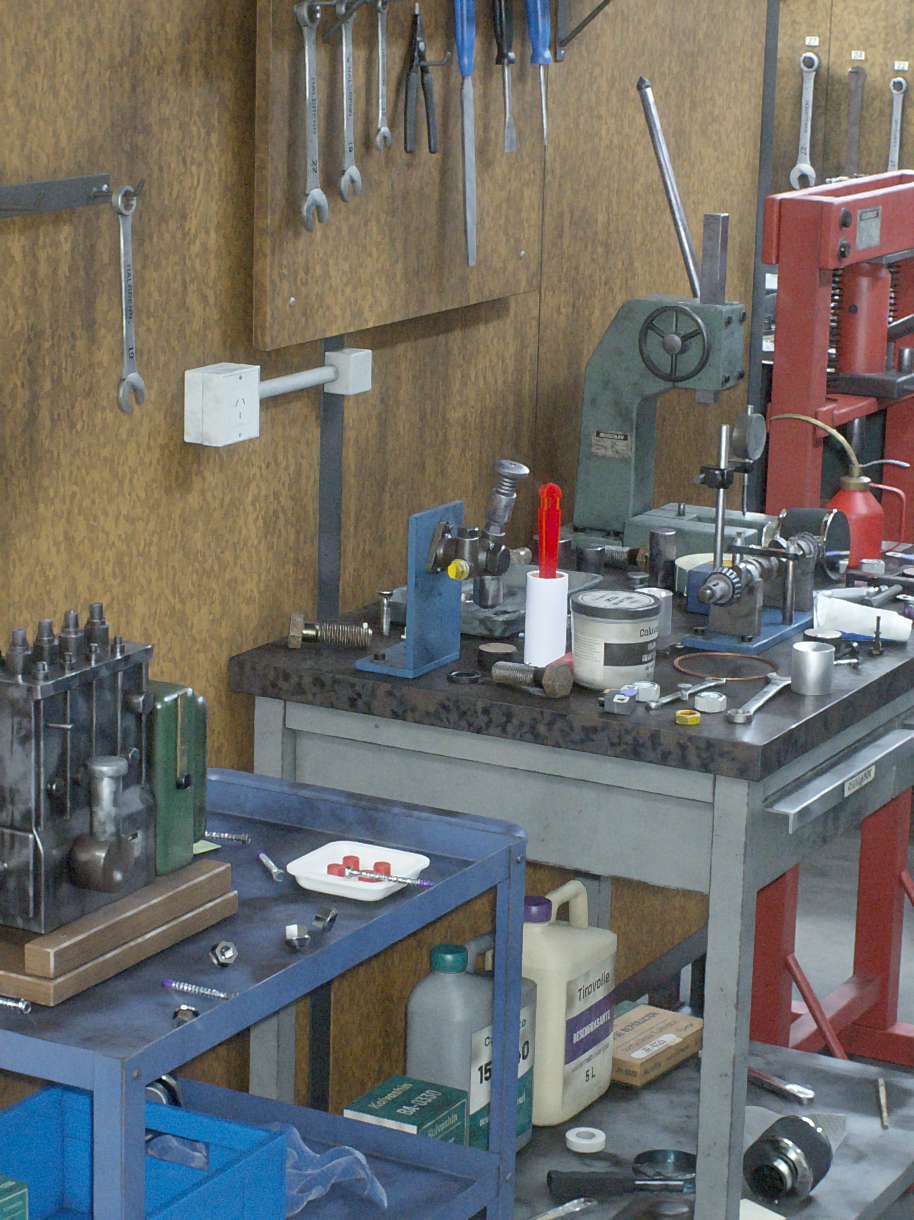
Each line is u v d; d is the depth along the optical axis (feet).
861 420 14.501
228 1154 9.779
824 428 13.394
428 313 12.328
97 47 10.329
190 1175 9.866
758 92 15.252
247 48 11.137
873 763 11.510
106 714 9.147
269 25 11.029
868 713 11.518
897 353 15.075
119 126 10.502
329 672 11.404
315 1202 10.300
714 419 15.314
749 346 15.581
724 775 10.702
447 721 11.189
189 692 9.449
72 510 10.560
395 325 12.362
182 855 9.526
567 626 12.154
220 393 10.996
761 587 11.919
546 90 13.245
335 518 12.146
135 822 9.303
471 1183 10.484
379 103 11.676
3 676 8.876
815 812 11.050
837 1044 14.363
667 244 14.547
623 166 14.014
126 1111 8.240
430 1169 10.587
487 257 12.706
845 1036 15.911
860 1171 12.848
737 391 15.523
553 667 11.109
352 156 11.514
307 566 12.005
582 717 10.922
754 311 15.578
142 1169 8.350
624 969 15.244
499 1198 10.386
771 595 12.446
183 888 9.407
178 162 10.845
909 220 14.330
